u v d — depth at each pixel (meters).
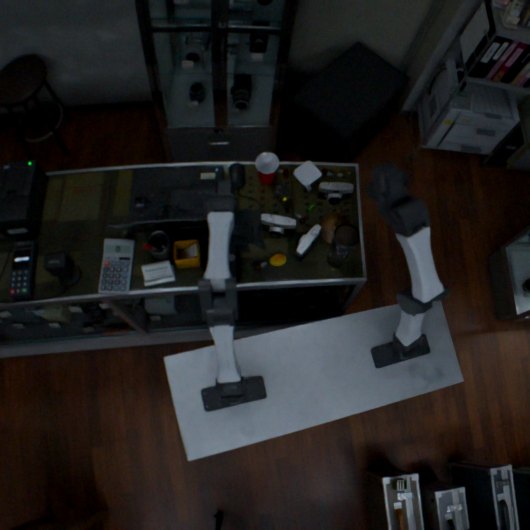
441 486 2.178
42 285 0.932
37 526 1.119
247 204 1.334
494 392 2.688
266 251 1.344
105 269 1.042
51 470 1.396
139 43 1.482
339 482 2.139
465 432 2.544
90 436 1.543
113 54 1.462
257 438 1.210
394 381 1.467
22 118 1.354
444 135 2.507
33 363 1.435
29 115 1.410
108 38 1.361
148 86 1.771
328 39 2.205
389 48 2.413
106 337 1.461
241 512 1.859
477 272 2.797
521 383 2.792
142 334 1.531
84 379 1.576
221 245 0.920
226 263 0.917
